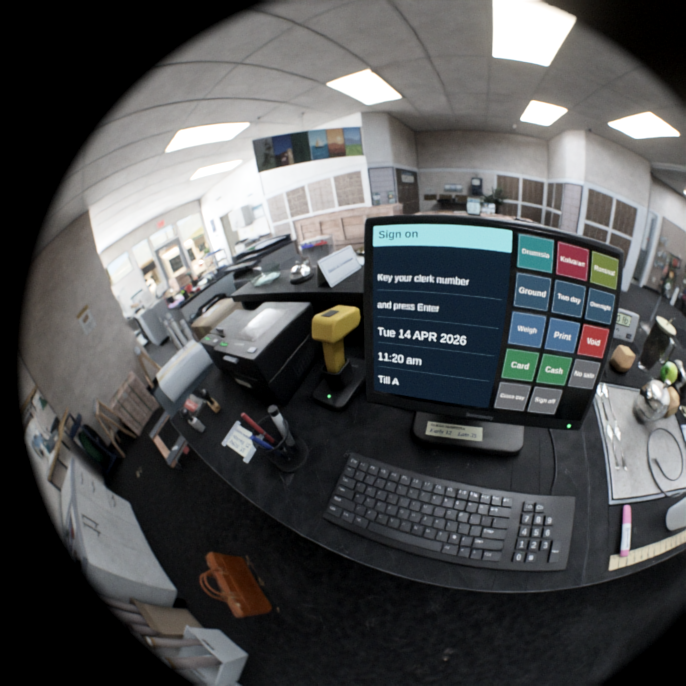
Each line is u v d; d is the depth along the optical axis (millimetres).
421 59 741
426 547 265
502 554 239
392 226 251
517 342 257
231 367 475
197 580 533
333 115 2059
